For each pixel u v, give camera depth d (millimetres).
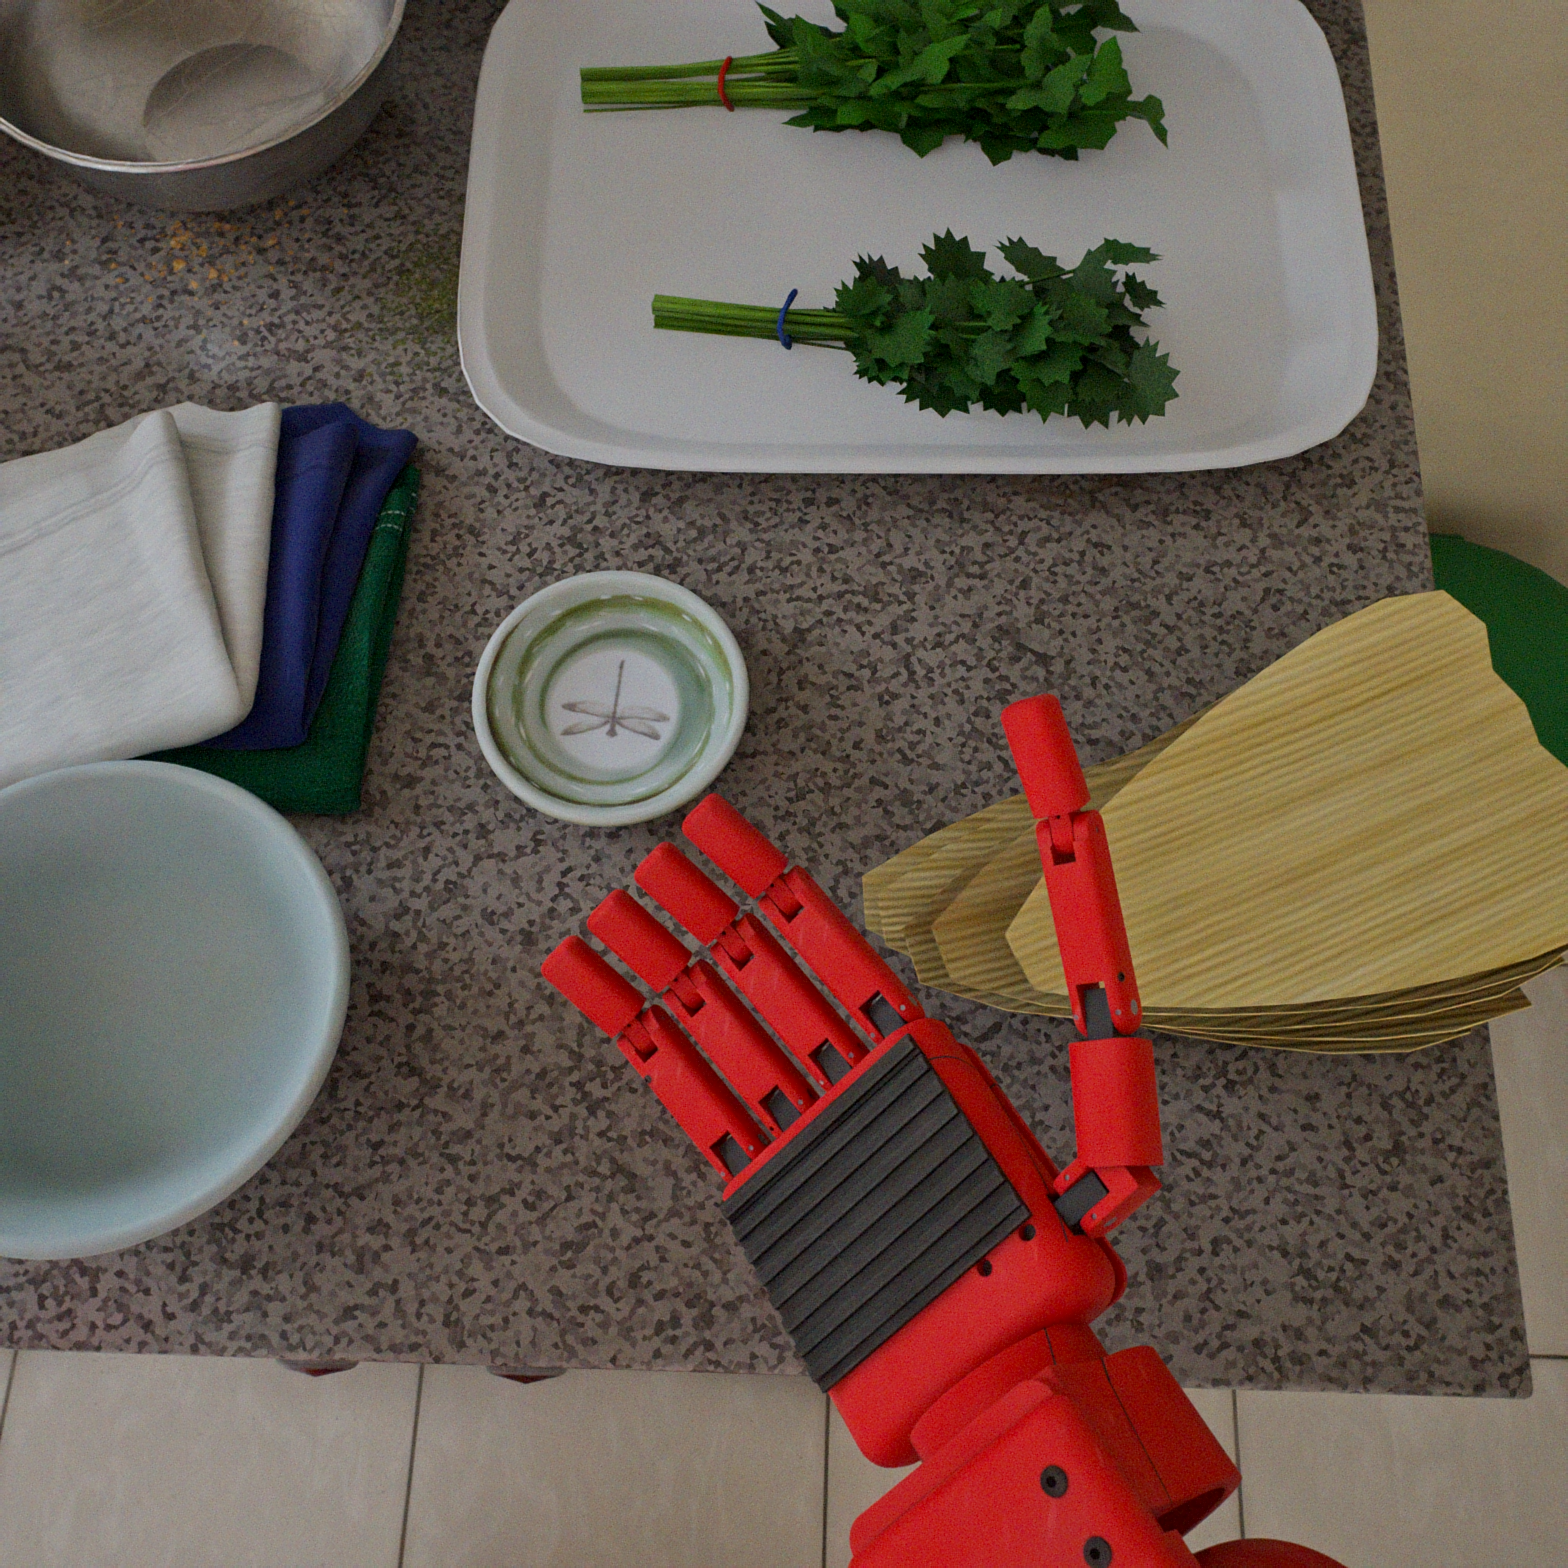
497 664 544
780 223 633
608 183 639
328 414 595
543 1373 577
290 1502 1290
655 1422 1316
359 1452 1304
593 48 664
